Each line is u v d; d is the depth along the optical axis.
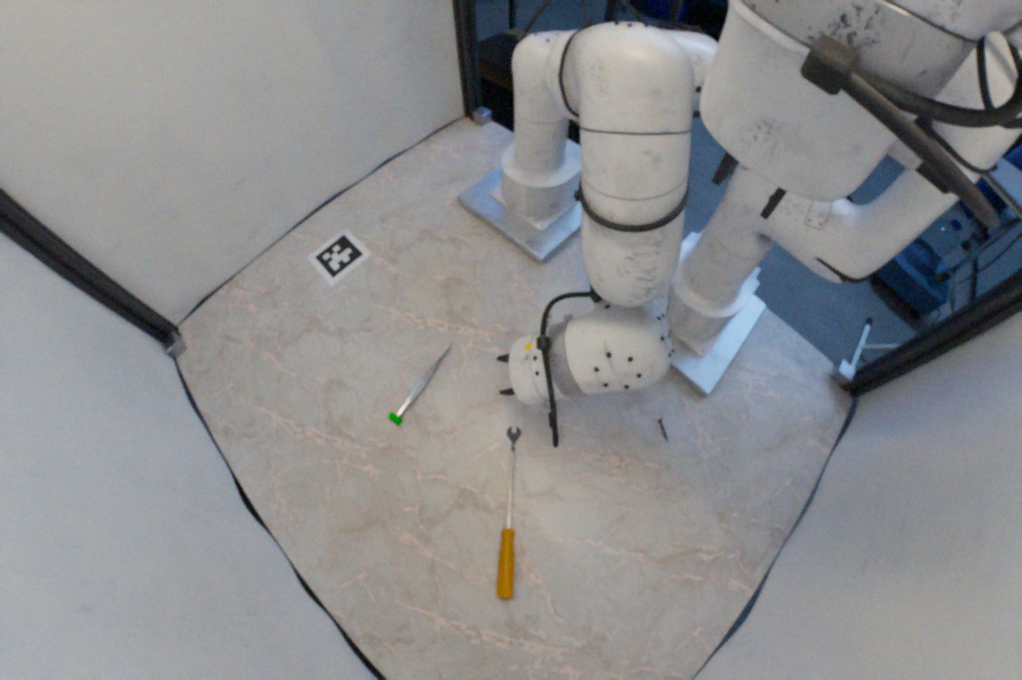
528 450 0.509
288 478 0.482
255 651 0.261
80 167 0.330
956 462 0.266
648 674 0.385
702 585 0.431
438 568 0.442
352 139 0.646
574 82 0.272
